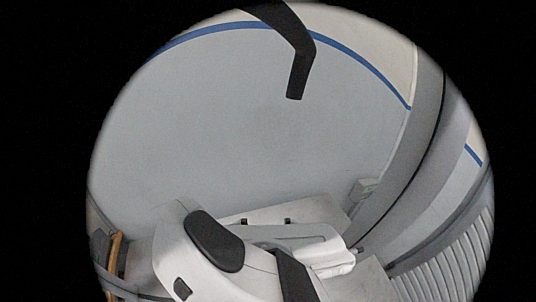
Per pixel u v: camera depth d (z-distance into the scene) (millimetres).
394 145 574
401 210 114
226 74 134
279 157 399
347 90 255
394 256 736
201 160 283
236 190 427
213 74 117
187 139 214
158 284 172
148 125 98
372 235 173
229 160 331
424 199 78
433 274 285
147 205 241
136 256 180
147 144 131
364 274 308
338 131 392
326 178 580
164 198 282
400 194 103
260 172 415
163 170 222
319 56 142
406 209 106
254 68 148
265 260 53
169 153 204
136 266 152
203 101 164
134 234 241
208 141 255
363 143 482
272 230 147
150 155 160
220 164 325
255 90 203
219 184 375
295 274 50
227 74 135
